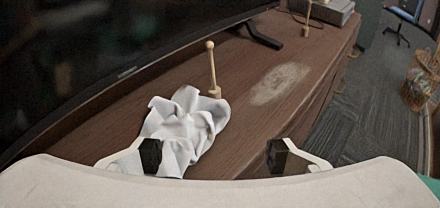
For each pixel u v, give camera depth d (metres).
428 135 0.603
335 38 0.456
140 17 0.248
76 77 0.216
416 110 0.771
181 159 0.198
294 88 0.313
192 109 0.274
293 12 0.627
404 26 2.202
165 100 0.269
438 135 0.557
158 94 0.333
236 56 0.406
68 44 0.187
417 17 1.108
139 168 0.095
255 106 0.291
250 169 0.239
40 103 0.184
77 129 0.280
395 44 1.555
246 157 0.226
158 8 0.260
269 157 0.106
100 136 0.267
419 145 0.593
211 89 0.291
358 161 0.676
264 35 0.444
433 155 0.488
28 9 0.122
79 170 0.057
